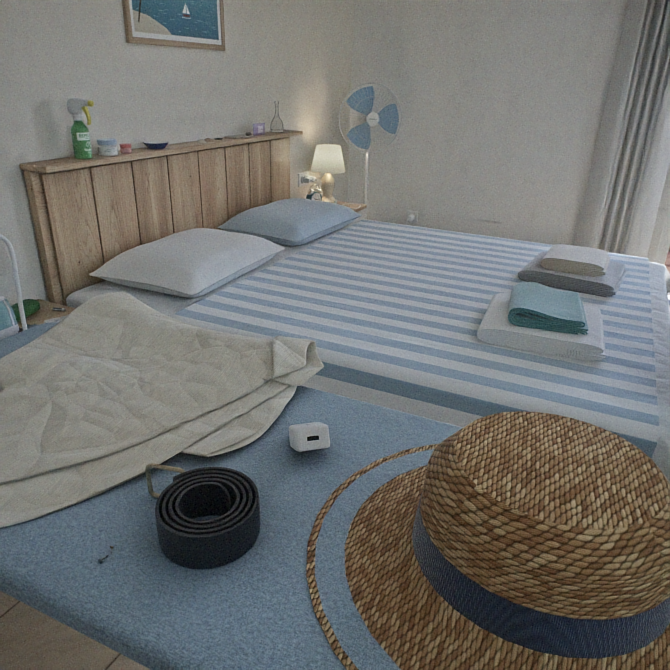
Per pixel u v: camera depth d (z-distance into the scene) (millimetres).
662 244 3474
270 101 3059
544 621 376
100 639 420
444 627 410
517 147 3596
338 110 3791
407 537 480
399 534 492
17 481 544
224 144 2579
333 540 494
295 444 577
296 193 3508
